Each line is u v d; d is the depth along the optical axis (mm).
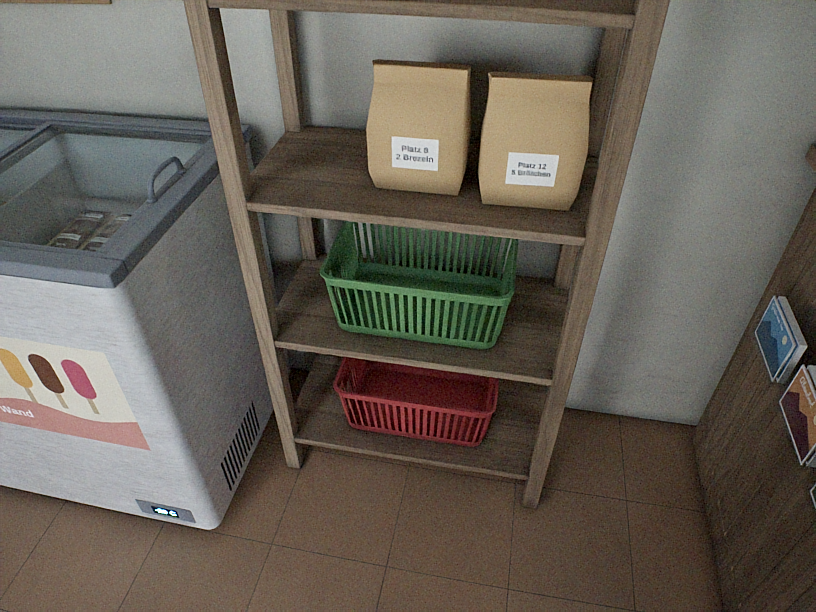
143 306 1039
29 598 1377
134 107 1434
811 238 1186
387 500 1589
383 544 1494
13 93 1472
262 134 1417
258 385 1623
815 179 1226
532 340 1339
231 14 1242
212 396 1352
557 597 1389
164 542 1493
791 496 1136
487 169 1033
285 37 1202
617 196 948
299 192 1129
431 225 1057
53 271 954
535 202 1074
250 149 1389
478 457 1528
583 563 1453
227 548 1483
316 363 1783
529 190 1048
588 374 1721
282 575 1431
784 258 1298
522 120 986
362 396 1464
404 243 1467
